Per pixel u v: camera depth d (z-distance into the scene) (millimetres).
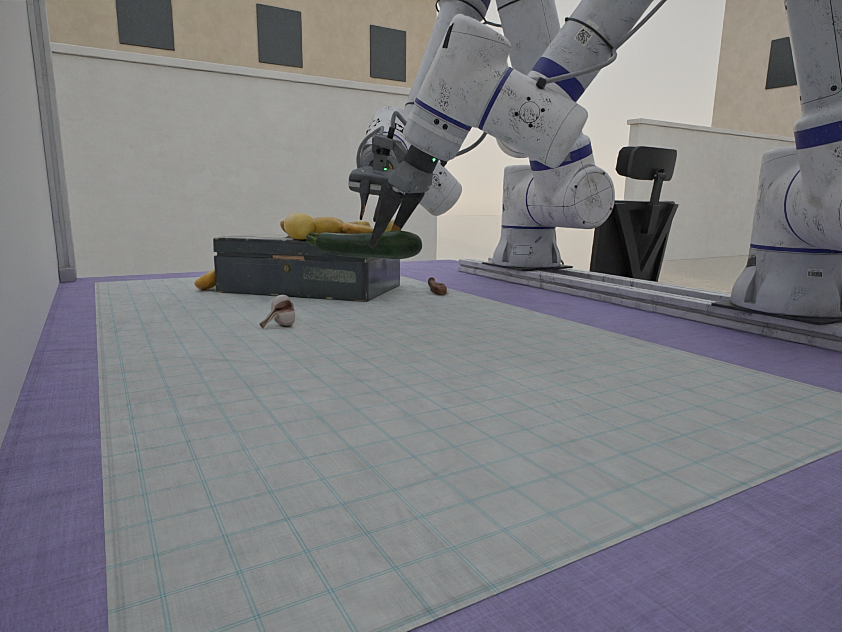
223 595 336
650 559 377
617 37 932
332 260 1288
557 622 320
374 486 465
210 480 471
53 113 1459
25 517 415
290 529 403
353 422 596
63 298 1277
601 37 921
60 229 1515
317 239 935
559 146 831
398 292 1416
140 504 433
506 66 838
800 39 795
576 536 400
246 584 346
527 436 567
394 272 1461
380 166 1102
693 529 412
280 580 350
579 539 396
